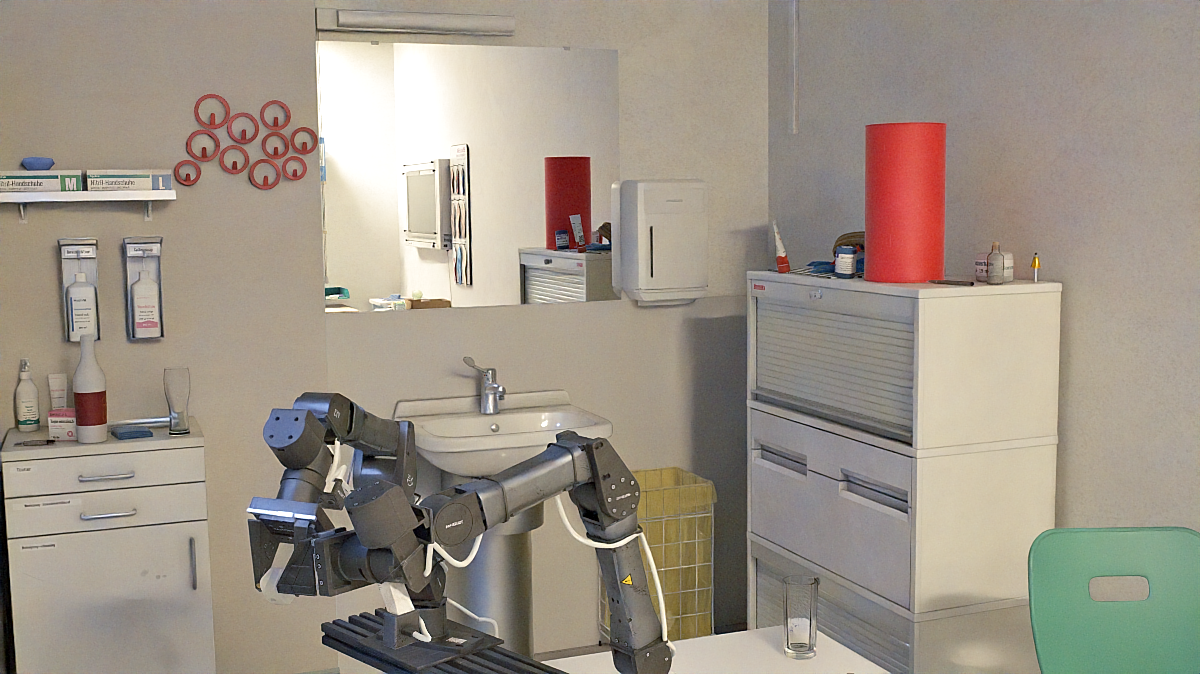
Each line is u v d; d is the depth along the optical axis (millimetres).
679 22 4307
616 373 4338
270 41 3756
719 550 4548
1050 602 2437
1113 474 3019
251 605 3894
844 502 3312
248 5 3724
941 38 3538
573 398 4290
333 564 1626
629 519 1778
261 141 3774
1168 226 2823
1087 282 3066
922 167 3134
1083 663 2453
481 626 4084
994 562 3118
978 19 3387
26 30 3517
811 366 3474
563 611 4351
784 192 4386
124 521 3383
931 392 3002
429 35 4005
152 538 3414
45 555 3320
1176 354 2822
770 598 3757
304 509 1740
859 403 3262
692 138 4365
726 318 4469
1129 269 2938
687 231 4249
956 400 3030
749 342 3749
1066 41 3087
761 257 4505
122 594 3399
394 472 2042
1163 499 2878
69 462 3319
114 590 3391
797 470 3579
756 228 4487
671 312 4390
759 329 3735
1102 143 2995
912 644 3060
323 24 3836
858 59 3924
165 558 3431
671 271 4242
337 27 3851
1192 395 2786
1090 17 3009
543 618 4327
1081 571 2463
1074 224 3096
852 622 3349
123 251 3664
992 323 3047
